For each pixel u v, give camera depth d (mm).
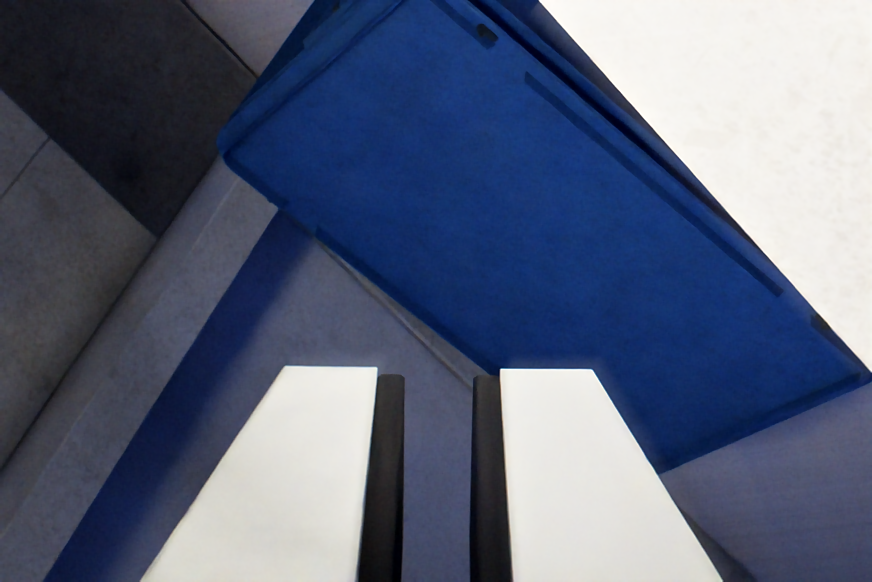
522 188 1610
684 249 1599
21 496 1577
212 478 106
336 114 1620
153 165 1937
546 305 1714
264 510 103
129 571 1782
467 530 2159
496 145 1582
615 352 1731
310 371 123
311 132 1648
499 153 1588
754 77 421
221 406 1945
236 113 1698
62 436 1628
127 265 1868
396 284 1765
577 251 1646
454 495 2163
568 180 1584
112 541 1779
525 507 106
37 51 1869
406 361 2180
